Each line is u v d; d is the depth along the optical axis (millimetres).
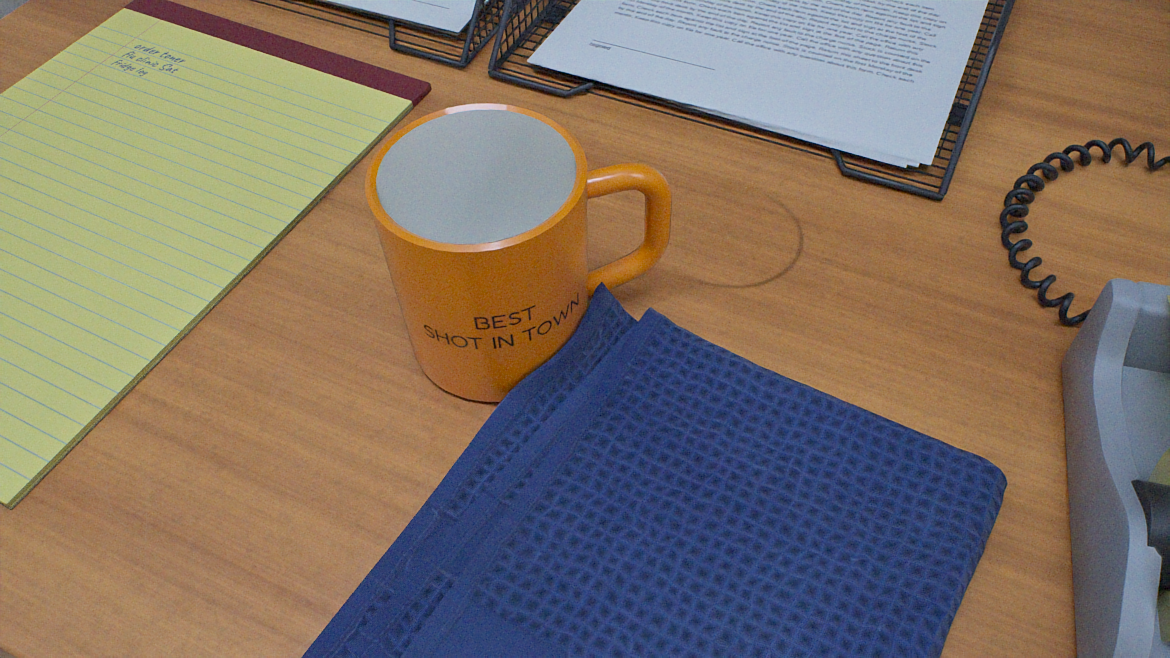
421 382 415
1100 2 583
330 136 516
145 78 553
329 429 401
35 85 552
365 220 480
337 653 335
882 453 373
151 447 398
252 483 386
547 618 336
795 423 384
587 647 329
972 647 336
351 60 558
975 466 365
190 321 436
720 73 533
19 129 527
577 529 357
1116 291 364
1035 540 361
